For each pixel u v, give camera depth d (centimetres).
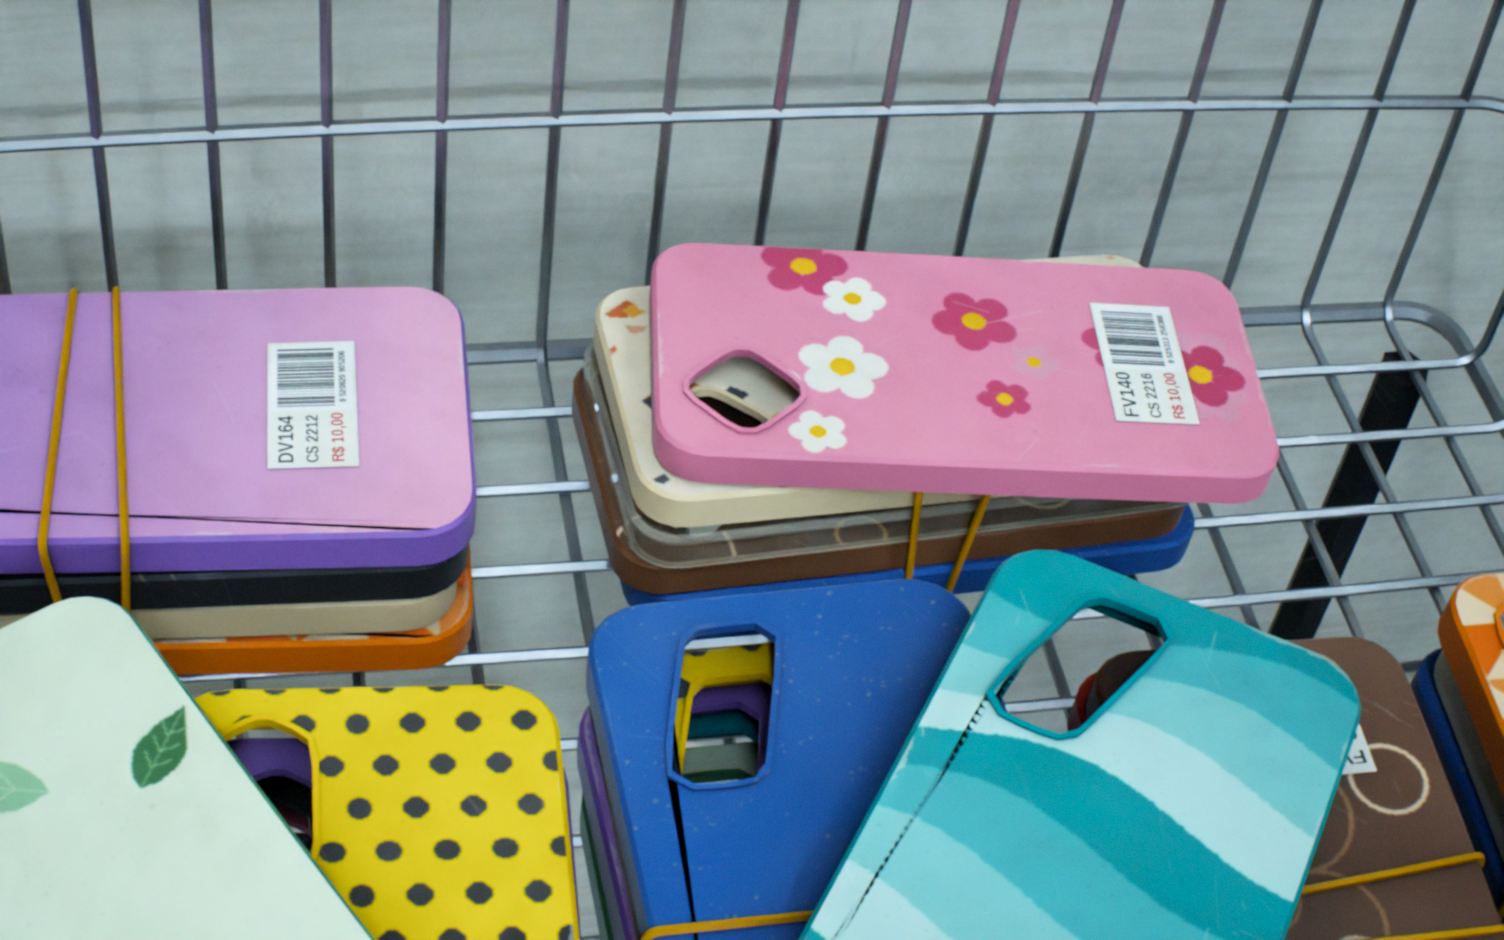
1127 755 41.6
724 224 68.0
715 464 49.1
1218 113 67.4
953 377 51.0
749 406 51.5
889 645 44.8
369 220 65.9
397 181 65.0
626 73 63.3
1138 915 39.0
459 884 40.4
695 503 49.6
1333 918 41.0
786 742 42.9
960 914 38.8
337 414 50.1
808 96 64.8
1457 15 65.7
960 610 45.6
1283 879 39.6
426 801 41.7
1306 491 81.4
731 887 40.5
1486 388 60.6
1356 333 75.5
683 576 51.2
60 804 39.6
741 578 51.7
